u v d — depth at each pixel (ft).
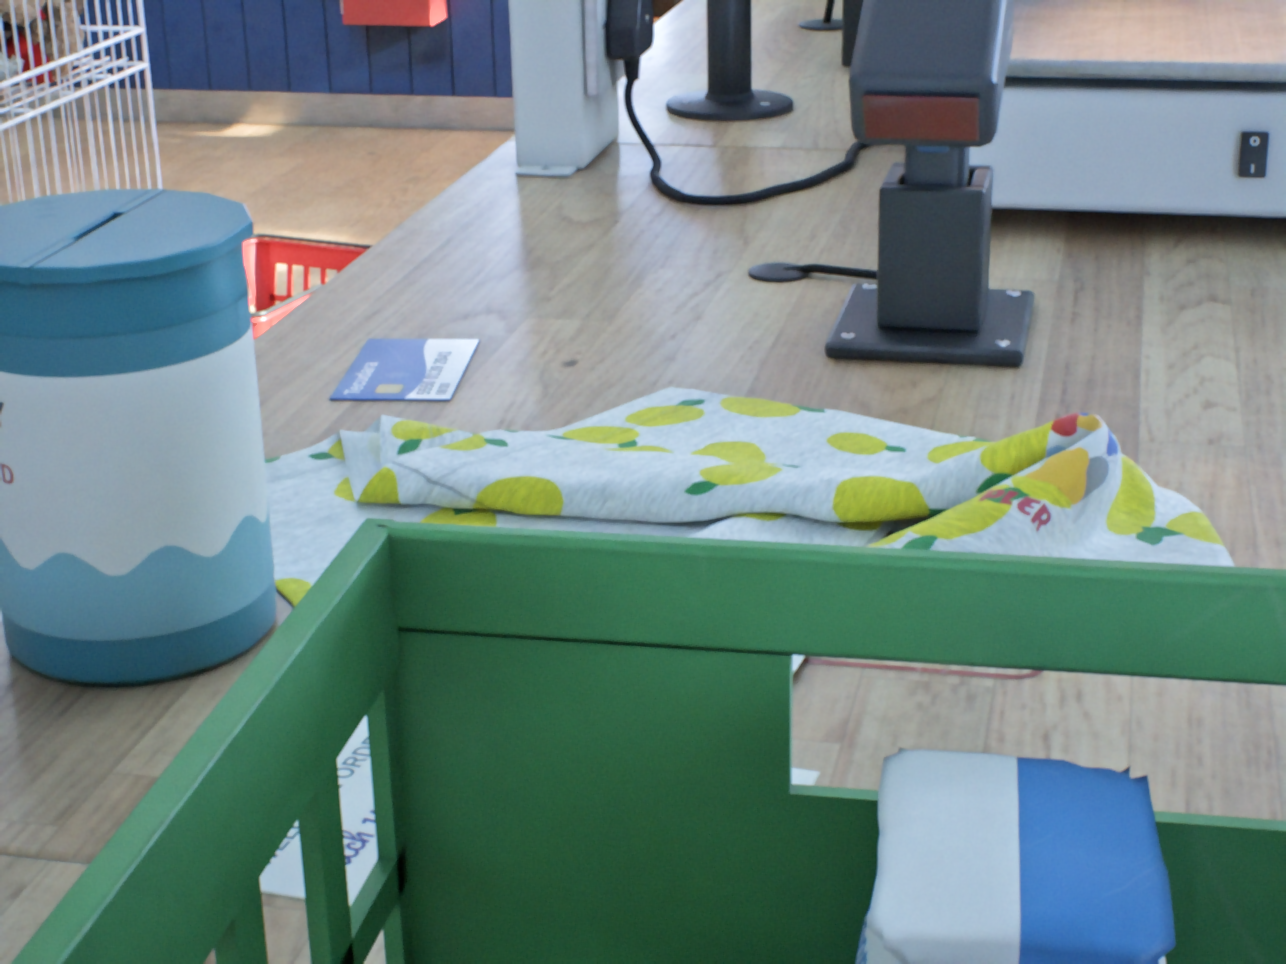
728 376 3.151
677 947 1.437
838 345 3.206
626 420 2.961
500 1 18.460
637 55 4.359
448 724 1.407
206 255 2.131
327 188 17.048
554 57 4.308
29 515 2.189
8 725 2.178
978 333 3.231
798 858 1.394
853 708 2.172
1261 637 1.273
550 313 3.465
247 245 12.918
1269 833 1.324
